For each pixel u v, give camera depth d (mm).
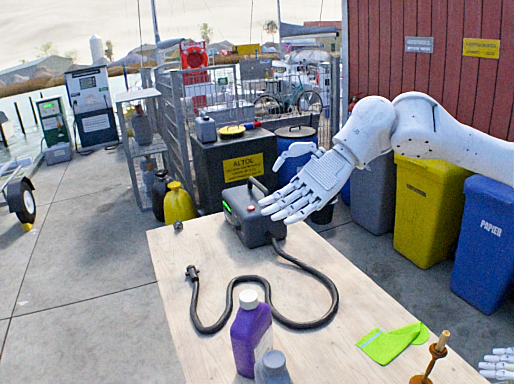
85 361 1652
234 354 643
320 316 829
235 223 1146
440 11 2029
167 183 3085
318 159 567
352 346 724
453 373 601
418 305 1901
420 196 2033
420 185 2006
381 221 2598
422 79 2400
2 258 2667
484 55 1817
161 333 1874
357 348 716
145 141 3495
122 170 4758
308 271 998
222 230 1280
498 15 1623
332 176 539
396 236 2392
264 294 929
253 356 627
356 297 880
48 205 3763
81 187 4244
